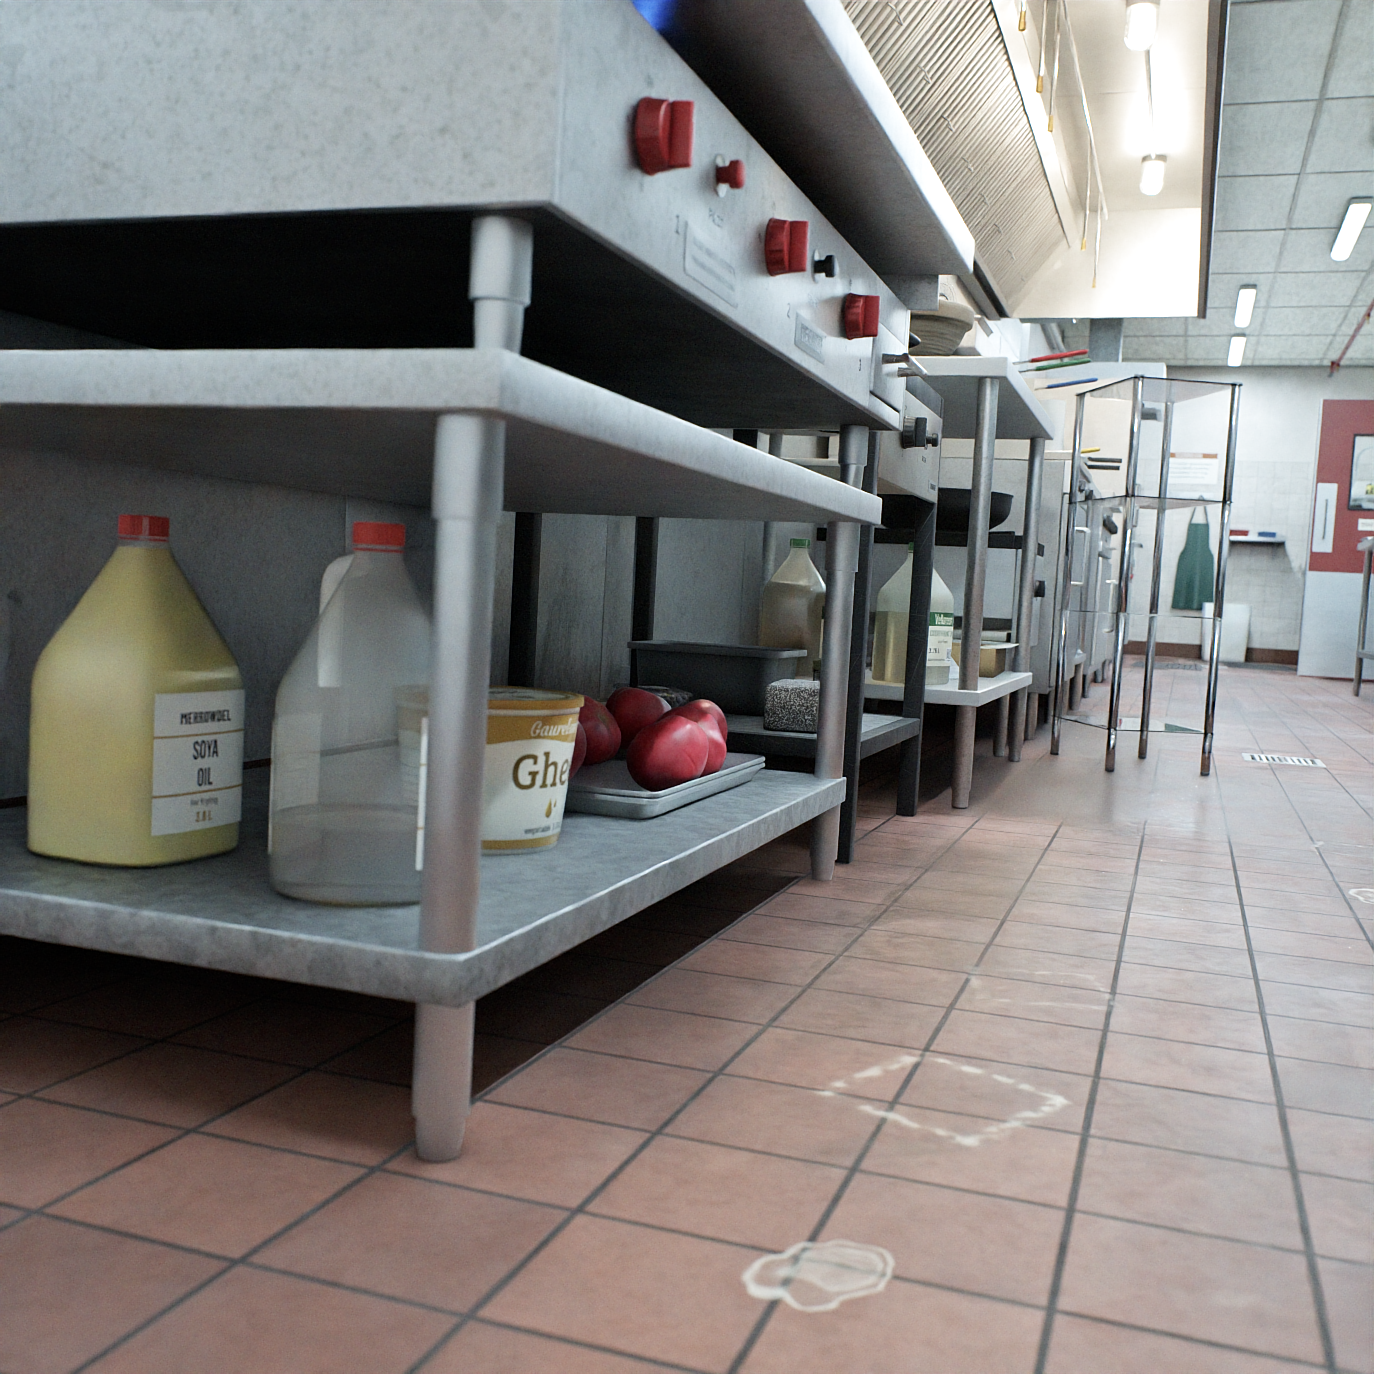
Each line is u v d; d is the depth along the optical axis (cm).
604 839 148.6
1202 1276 90.3
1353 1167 109.8
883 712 532.0
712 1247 90.6
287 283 124.0
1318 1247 95.4
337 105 97.5
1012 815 284.9
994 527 422.2
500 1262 87.0
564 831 152.0
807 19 116.4
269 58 99.0
